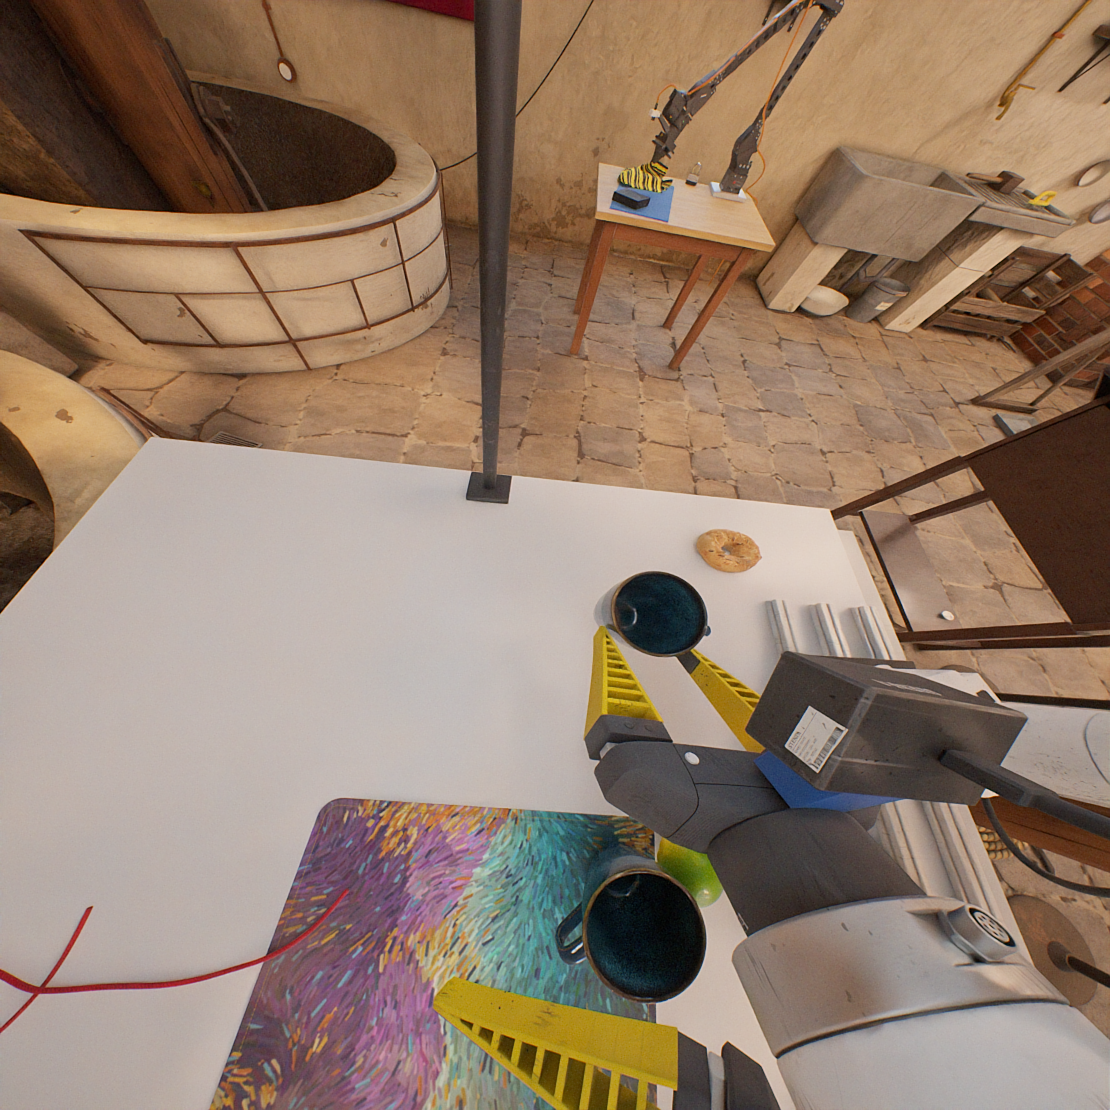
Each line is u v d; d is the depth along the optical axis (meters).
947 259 2.390
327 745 0.333
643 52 1.849
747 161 1.535
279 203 2.129
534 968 0.280
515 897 0.298
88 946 0.257
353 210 1.353
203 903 0.275
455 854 0.307
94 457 0.720
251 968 0.262
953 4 1.666
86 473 0.702
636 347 2.193
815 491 1.791
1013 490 0.992
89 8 1.129
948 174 2.153
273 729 0.333
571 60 1.888
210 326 1.431
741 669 0.422
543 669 0.392
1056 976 0.963
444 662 0.382
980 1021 0.074
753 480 1.767
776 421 2.024
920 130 2.049
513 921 0.291
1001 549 1.771
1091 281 2.440
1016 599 1.625
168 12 1.823
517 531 0.472
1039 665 1.476
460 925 0.286
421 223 1.596
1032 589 1.673
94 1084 0.230
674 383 2.064
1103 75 1.830
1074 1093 0.066
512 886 0.302
